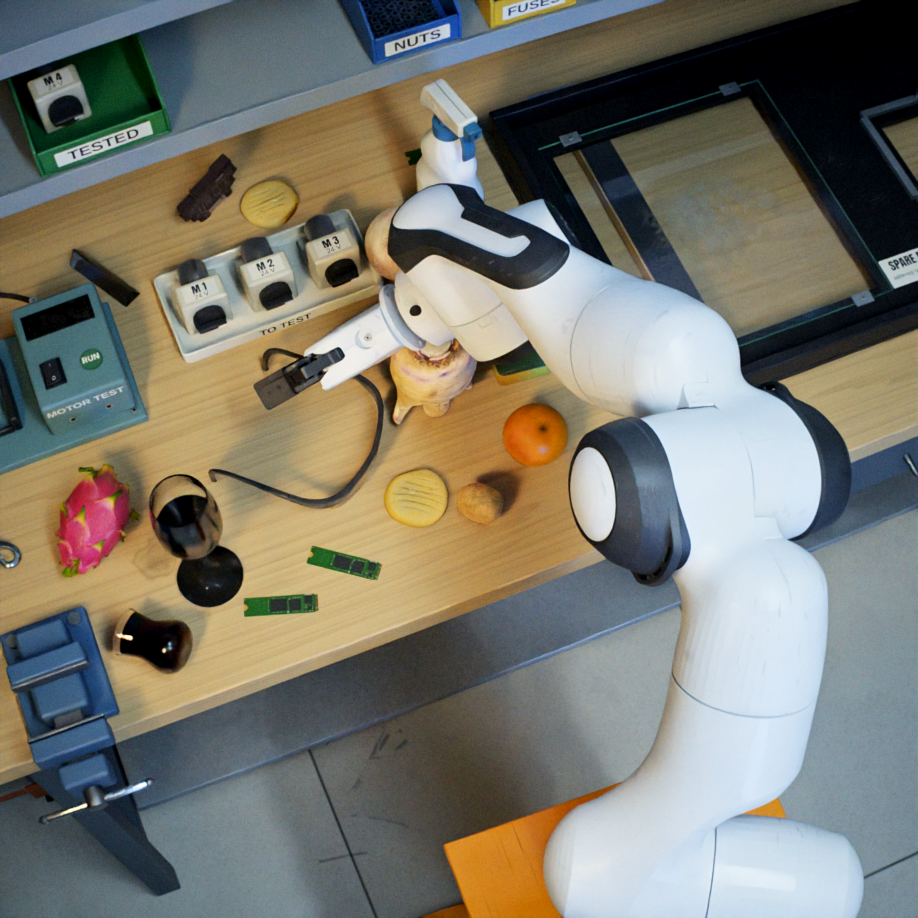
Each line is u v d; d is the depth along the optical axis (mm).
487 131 1962
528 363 1774
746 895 1167
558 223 1499
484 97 1987
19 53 1465
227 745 2322
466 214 1375
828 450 1143
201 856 2454
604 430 1114
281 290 1801
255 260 1806
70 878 2438
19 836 2470
